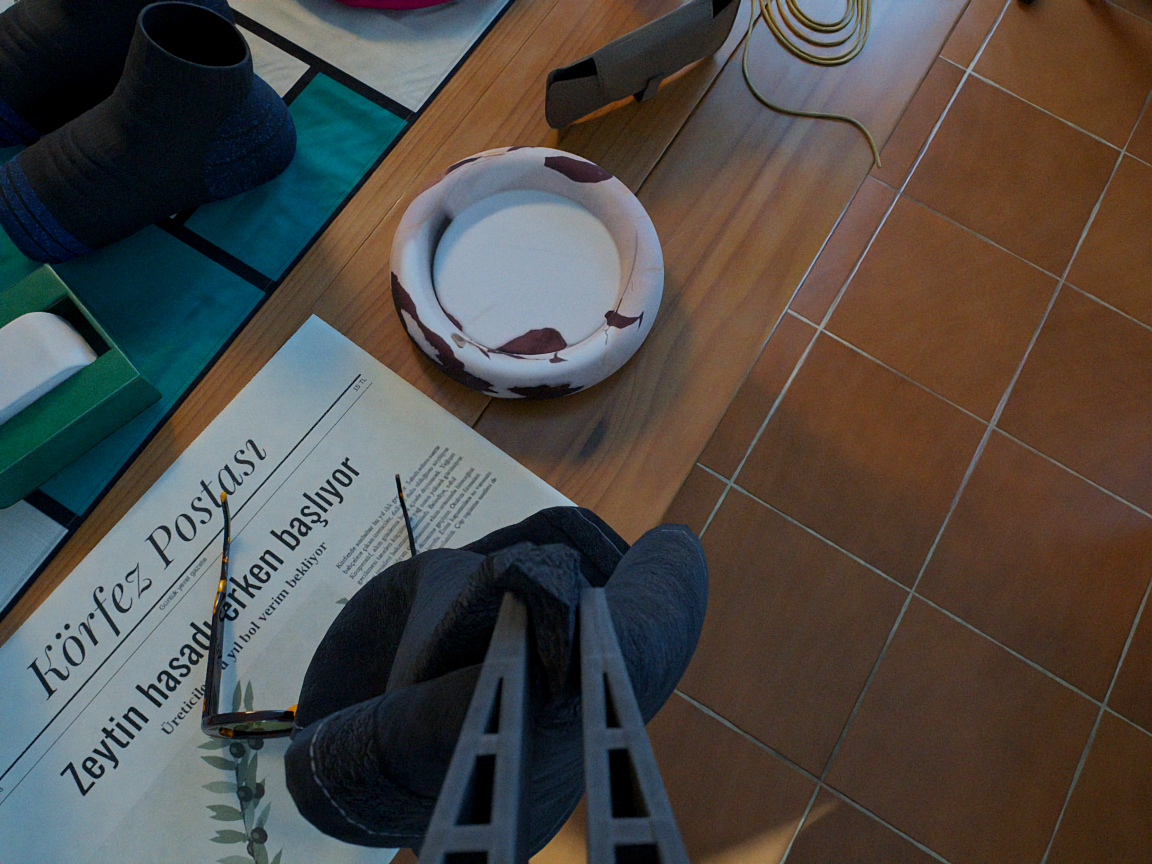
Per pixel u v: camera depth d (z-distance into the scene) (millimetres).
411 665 208
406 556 583
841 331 1495
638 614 175
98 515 580
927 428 1450
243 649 559
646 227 626
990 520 1407
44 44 600
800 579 1358
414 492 597
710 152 697
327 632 516
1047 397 1481
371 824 177
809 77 726
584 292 630
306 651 561
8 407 545
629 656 160
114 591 565
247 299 633
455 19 721
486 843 100
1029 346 1508
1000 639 1349
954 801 1271
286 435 604
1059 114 1666
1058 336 1518
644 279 612
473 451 609
